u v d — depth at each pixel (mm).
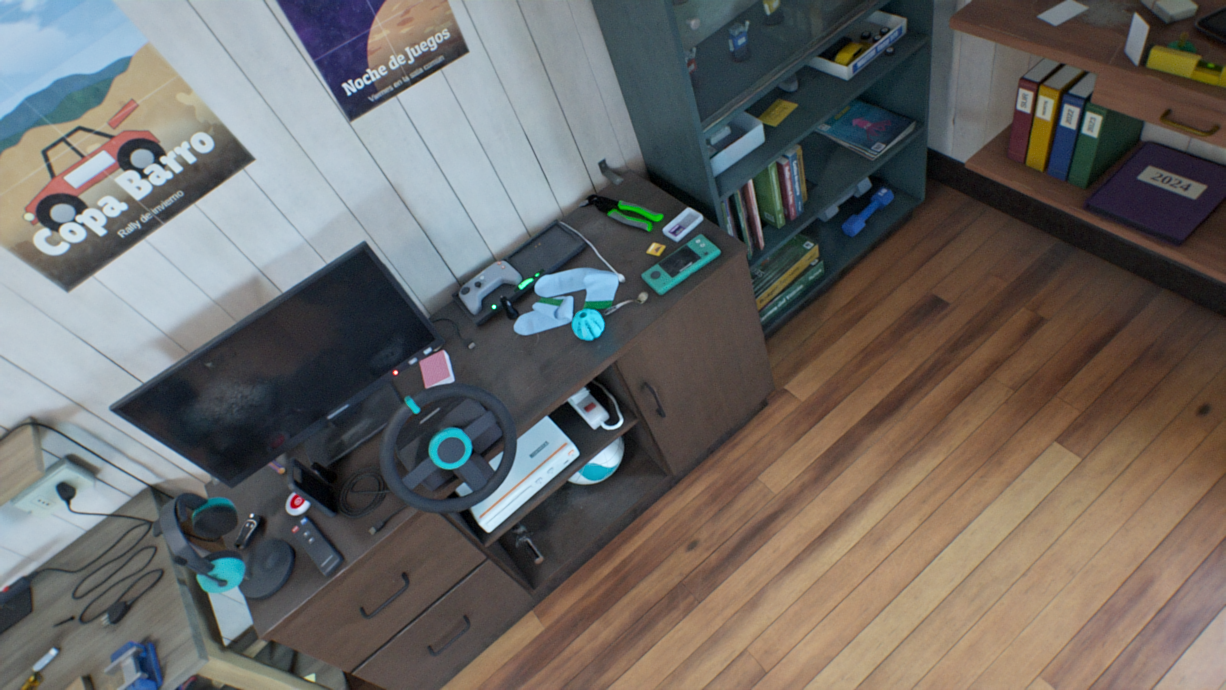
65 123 1225
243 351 1424
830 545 1950
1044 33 1592
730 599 1939
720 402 2014
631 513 2114
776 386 2285
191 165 1373
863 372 2230
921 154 2302
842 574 1898
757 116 1978
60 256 1326
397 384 1729
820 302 2428
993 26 1652
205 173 1395
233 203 1457
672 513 2129
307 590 1461
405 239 1732
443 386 1366
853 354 2276
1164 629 1636
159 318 1491
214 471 1548
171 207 1392
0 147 1191
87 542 1621
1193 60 1377
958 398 2095
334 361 1551
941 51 2239
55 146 1234
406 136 1596
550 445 1803
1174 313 2066
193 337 1554
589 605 2035
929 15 1938
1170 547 1727
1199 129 1439
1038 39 1586
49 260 1319
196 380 1406
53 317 1374
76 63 1191
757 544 2006
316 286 1427
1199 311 2050
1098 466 1880
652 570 2048
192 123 1337
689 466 2168
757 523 2041
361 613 1568
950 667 1708
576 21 1690
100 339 1445
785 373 2304
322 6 1360
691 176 1835
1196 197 1725
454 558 1680
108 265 1382
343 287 1460
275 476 1664
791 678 1787
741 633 1881
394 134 1577
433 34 1510
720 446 2215
